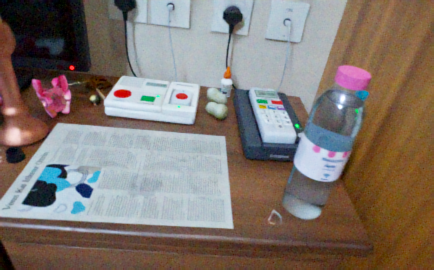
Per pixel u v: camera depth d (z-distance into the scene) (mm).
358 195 522
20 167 430
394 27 464
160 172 459
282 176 490
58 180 419
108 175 440
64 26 526
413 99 408
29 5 501
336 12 646
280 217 413
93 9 633
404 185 410
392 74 459
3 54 400
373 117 499
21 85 596
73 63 567
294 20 646
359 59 561
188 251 401
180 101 580
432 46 382
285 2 625
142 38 671
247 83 740
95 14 639
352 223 425
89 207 388
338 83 322
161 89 610
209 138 549
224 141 548
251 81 738
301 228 406
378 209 462
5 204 374
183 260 408
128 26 655
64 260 403
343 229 414
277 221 411
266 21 655
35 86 519
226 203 425
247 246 384
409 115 413
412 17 425
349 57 600
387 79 470
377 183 471
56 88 542
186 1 620
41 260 402
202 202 421
